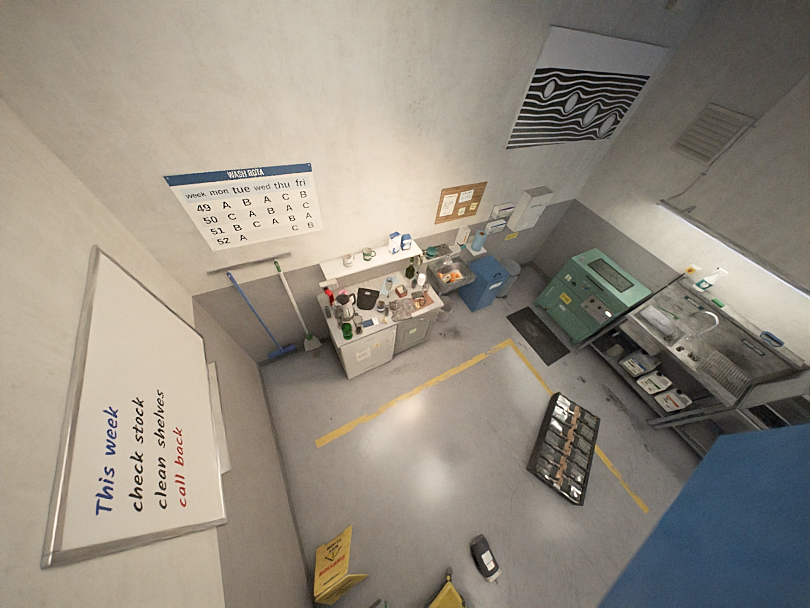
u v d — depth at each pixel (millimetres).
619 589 187
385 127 1549
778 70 1899
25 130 901
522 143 2176
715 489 217
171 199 1294
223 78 1072
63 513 584
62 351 741
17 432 572
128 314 1054
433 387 2937
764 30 1893
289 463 2318
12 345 625
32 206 819
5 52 798
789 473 189
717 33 2074
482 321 3608
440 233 2597
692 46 2205
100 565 632
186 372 1315
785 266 2168
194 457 1124
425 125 1664
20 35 790
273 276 1969
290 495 2179
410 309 2391
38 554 530
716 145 2218
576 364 3413
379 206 1969
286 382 2730
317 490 2233
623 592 183
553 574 2134
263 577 1315
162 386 1094
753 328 2390
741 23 1966
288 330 2558
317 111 1321
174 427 1070
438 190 2145
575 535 2313
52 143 977
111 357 889
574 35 1672
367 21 1159
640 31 1942
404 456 2485
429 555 2092
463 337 3402
